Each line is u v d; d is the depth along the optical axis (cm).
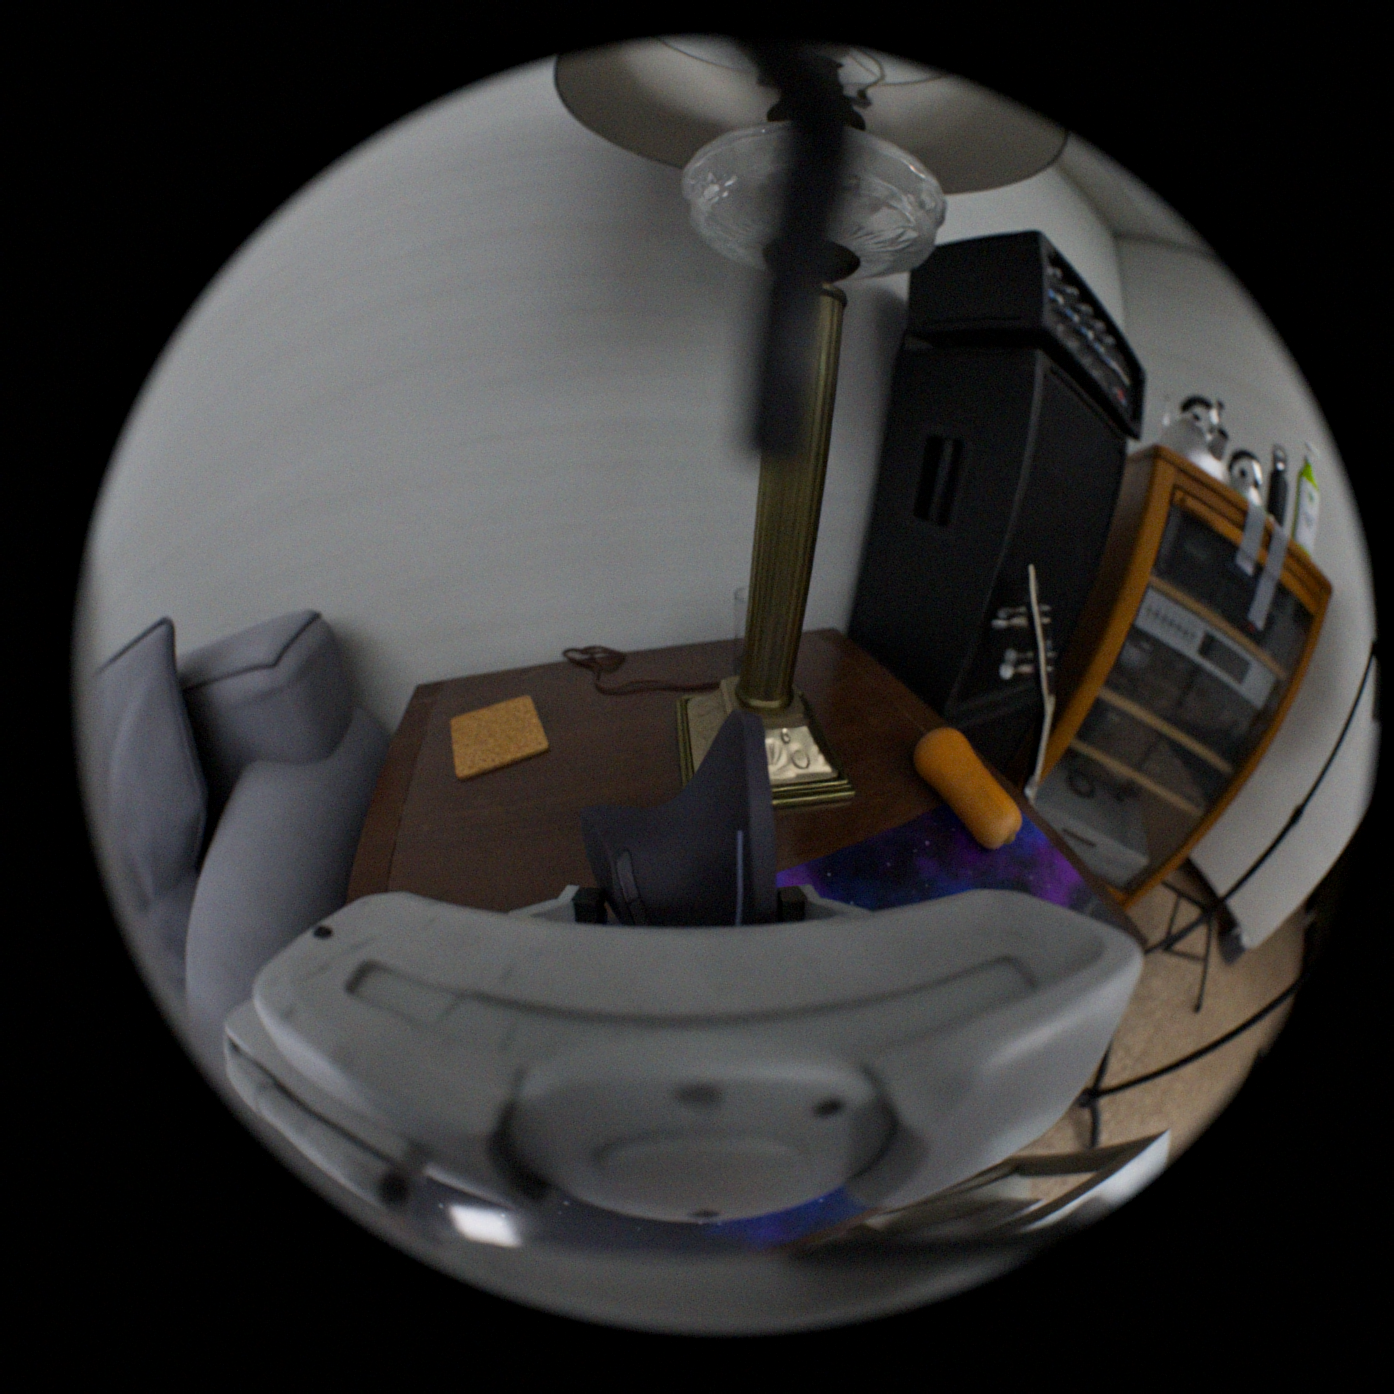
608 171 17.5
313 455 25.5
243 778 21.4
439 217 13.8
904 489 49.9
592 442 41.2
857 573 66.6
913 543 50.9
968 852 29.0
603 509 46.6
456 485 37.4
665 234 26.7
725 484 50.2
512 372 32.5
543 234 22.0
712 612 61.1
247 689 20.9
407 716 38.5
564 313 30.2
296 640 26.5
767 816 11.3
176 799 10.2
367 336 20.7
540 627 52.2
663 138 11.8
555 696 44.3
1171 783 48.6
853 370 45.1
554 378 34.9
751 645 31.1
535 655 54.2
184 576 18.0
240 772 22.9
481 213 16.3
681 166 16.1
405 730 36.6
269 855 18.5
